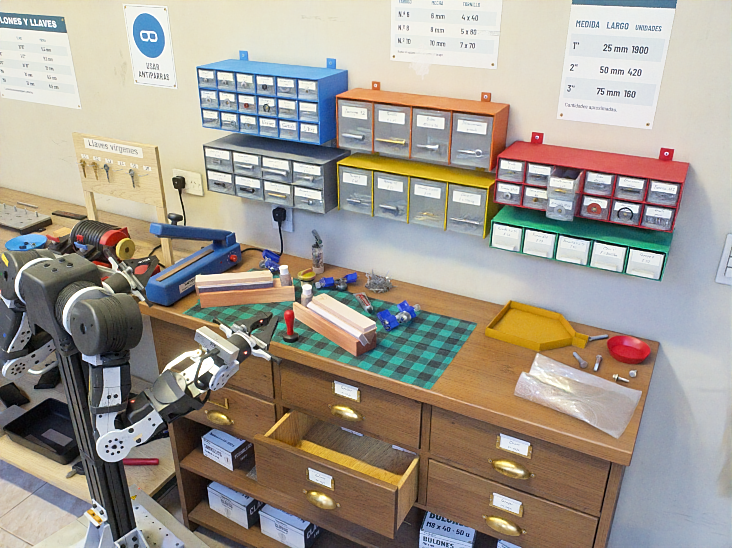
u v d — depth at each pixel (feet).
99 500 4.914
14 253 4.391
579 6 4.734
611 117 4.929
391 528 5.076
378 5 5.430
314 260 6.493
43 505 7.753
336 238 6.584
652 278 4.781
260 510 6.866
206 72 5.908
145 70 6.870
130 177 6.368
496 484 4.971
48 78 7.600
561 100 5.048
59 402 8.179
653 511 6.124
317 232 6.476
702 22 4.430
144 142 7.297
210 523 7.131
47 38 7.351
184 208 7.414
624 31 4.663
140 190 6.374
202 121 6.154
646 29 4.595
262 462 5.503
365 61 5.682
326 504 5.245
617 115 4.904
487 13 5.049
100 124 7.508
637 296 5.385
